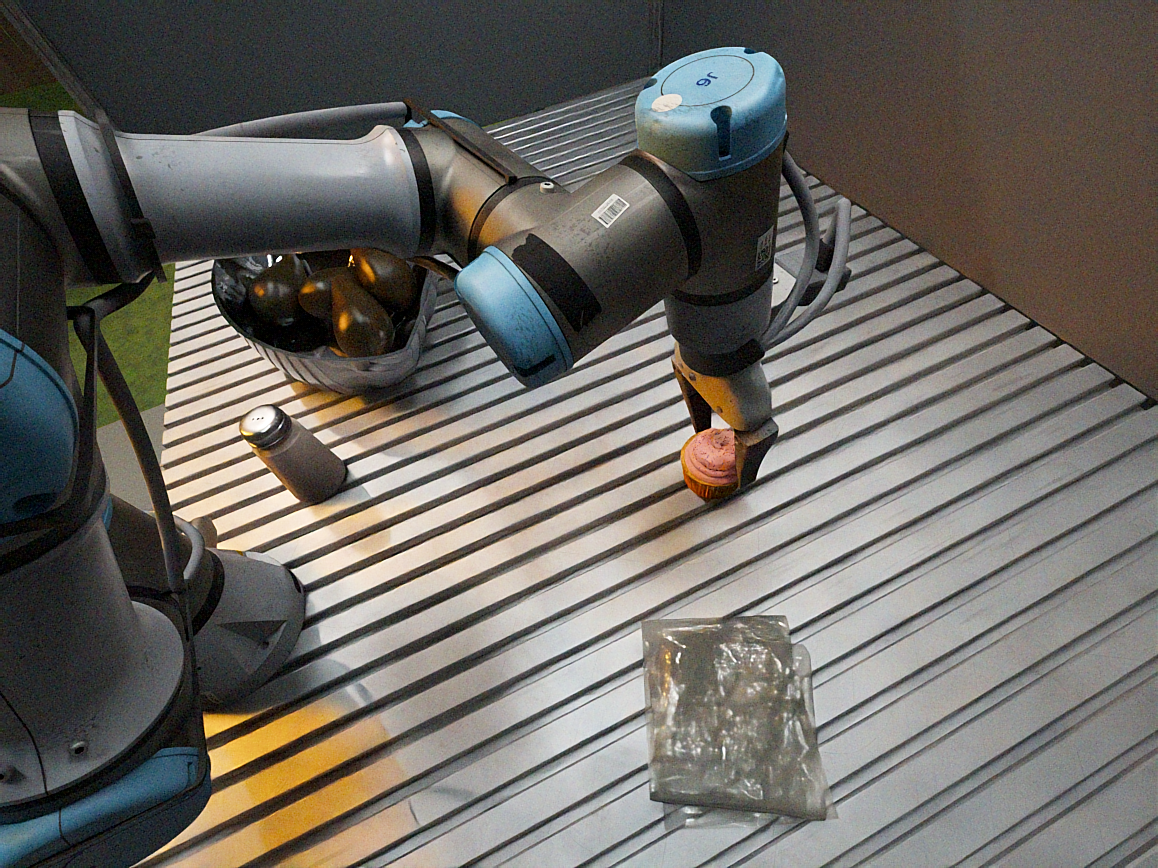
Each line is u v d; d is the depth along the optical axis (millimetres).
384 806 379
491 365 614
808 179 772
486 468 529
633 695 394
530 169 246
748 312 283
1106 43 429
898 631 412
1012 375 529
